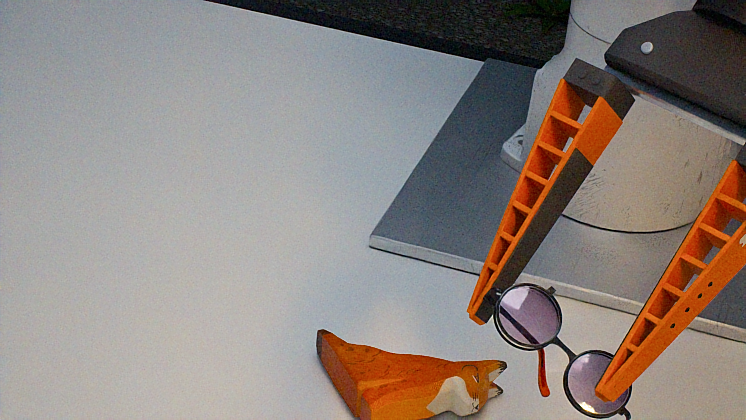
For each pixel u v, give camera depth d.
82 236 1.136
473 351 1.052
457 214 1.168
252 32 1.415
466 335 1.066
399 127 1.291
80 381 1.003
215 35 1.406
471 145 1.251
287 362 1.031
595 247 1.142
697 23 0.714
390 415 0.973
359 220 1.174
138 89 1.318
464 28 3.078
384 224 1.151
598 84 0.730
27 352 1.024
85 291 1.082
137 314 1.064
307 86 1.339
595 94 0.729
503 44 3.032
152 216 1.163
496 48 3.016
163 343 1.040
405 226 1.151
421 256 1.132
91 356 1.025
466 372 0.989
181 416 0.981
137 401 0.991
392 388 0.972
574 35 1.133
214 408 0.989
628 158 1.140
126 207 1.171
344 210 1.184
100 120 1.272
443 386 0.981
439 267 1.130
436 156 1.234
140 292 1.085
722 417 1.011
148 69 1.347
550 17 3.136
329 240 1.150
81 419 0.974
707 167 1.161
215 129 1.271
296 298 1.090
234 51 1.383
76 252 1.120
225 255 1.127
